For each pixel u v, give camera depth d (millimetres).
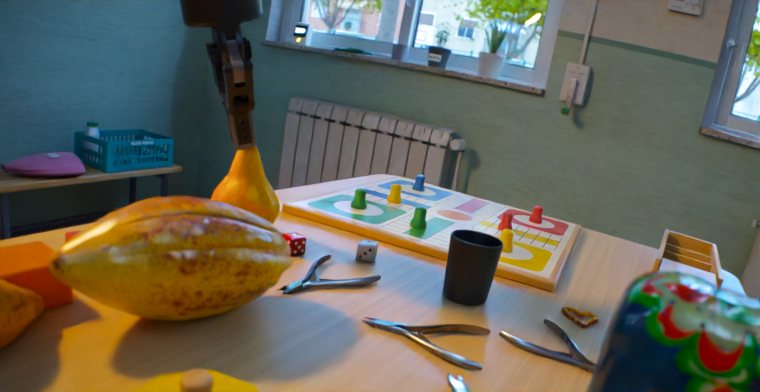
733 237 1852
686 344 230
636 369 241
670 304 235
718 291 244
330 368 350
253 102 474
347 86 2313
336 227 652
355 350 381
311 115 2281
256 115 2534
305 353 361
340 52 2253
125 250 298
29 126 1819
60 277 285
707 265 705
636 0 1806
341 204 719
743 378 224
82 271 288
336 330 403
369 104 2291
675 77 1815
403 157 2141
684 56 1787
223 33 434
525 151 2081
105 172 1909
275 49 2417
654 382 241
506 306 522
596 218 2032
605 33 1873
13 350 278
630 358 241
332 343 383
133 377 288
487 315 491
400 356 386
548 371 409
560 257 688
